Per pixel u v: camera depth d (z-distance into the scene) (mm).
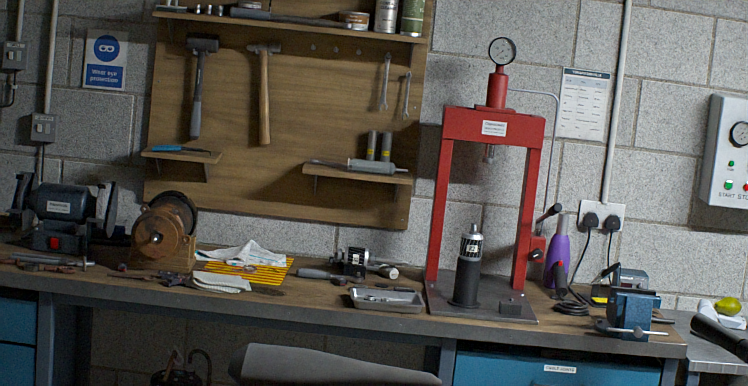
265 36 3739
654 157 3816
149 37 3760
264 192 3820
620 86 3757
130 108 3796
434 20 3748
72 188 3542
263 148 3797
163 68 3756
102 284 3254
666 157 3816
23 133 3811
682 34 3750
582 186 3832
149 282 3326
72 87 3789
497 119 3578
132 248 3468
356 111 3777
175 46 3745
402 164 3804
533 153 3603
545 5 3738
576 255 3869
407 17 3643
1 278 3253
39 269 3303
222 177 3813
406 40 3571
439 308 3355
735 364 3307
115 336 3923
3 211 3855
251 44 3716
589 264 3874
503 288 3671
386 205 3826
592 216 3813
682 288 3887
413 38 3570
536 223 3691
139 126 3808
